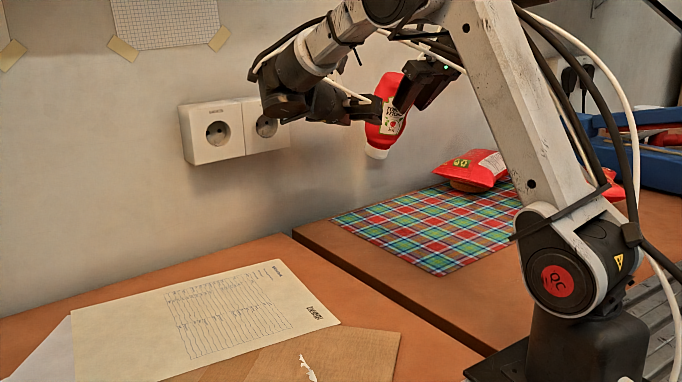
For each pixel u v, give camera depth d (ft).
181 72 2.439
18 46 2.019
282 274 2.492
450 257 2.615
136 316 2.169
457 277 2.432
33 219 2.215
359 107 2.491
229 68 2.580
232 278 2.465
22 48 2.029
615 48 4.884
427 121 3.562
